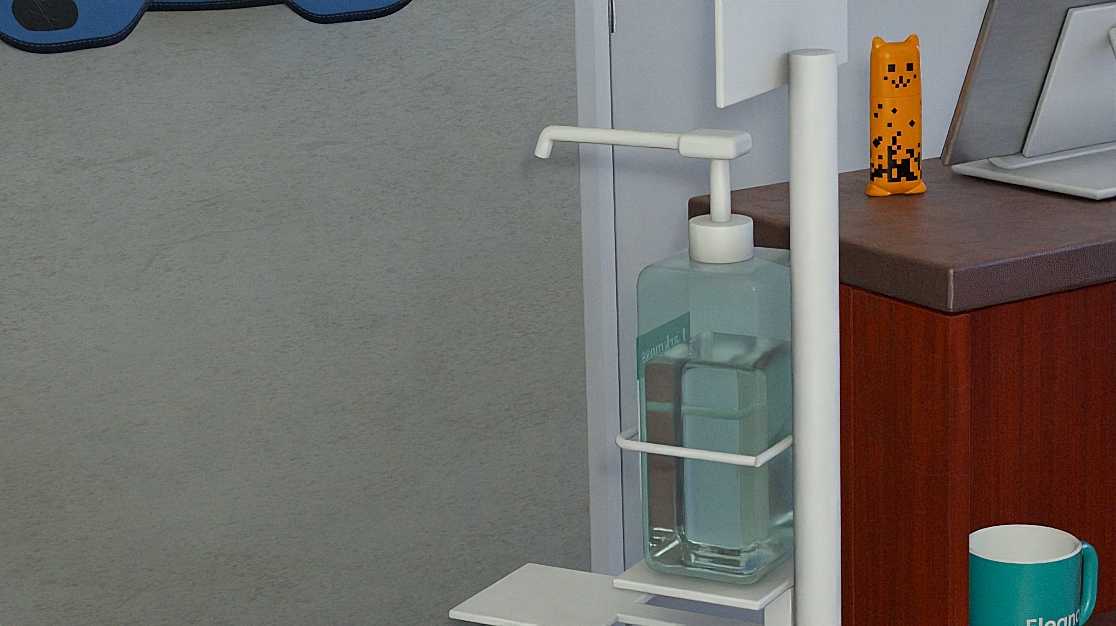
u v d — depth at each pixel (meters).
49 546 2.864
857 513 1.809
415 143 3.013
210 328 2.919
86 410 2.858
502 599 1.693
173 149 2.855
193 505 2.948
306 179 2.947
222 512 2.969
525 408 3.161
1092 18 1.906
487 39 3.038
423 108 3.010
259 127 2.905
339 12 2.808
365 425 3.047
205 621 2.983
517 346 3.138
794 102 1.521
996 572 1.795
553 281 3.148
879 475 1.782
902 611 1.784
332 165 2.962
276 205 2.934
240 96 2.886
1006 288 1.715
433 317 3.069
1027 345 1.872
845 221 1.826
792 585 1.598
